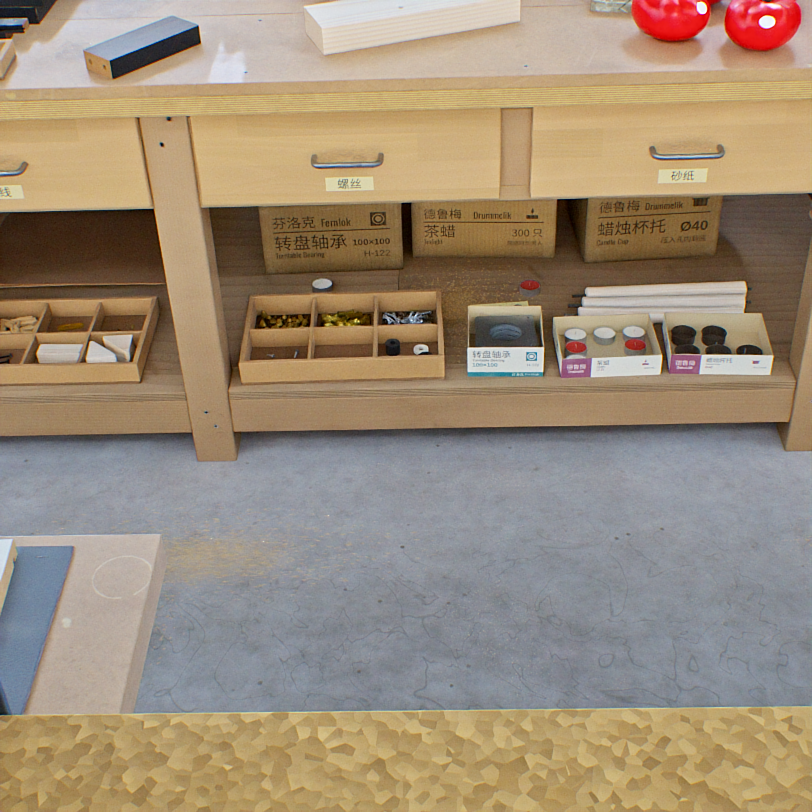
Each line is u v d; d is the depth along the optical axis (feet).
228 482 7.199
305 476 7.218
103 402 7.112
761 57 5.757
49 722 1.128
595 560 6.616
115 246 8.124
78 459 7.405
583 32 6.056
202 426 7.185
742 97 5.751
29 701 2.657
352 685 6.021
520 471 7.188
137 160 6.147
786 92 5.734
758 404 7.053
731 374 7.014
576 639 6.198
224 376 6.979
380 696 5.964
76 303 7.604
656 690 5.936
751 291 7.657
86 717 1.131
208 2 6.536
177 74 5.830
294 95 5.775
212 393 7.043
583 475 7.143
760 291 7.654
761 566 6.542
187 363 6.922
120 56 5.786
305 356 7.257
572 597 6.417
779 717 1.105
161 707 5.957
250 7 6.460
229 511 7.008
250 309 7.419
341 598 6.465
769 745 1.083
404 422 7.164
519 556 6.658
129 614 2.841
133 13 6.450
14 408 7.143
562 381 7.017
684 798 1.044
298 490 7.126
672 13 5.760
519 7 6.145
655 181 6.176
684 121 5.986
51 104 5.818
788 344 7.217
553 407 7.086
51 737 1.115
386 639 6.239
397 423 7.169
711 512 6.871
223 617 6.390
